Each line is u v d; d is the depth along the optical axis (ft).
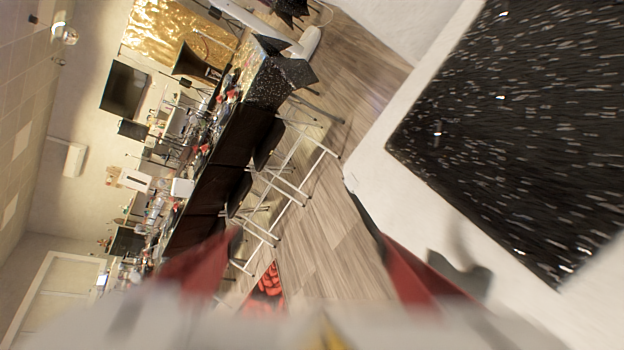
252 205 10.173
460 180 1.585
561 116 1.295
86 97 21.366
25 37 13.576
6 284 22.221
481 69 1.696
